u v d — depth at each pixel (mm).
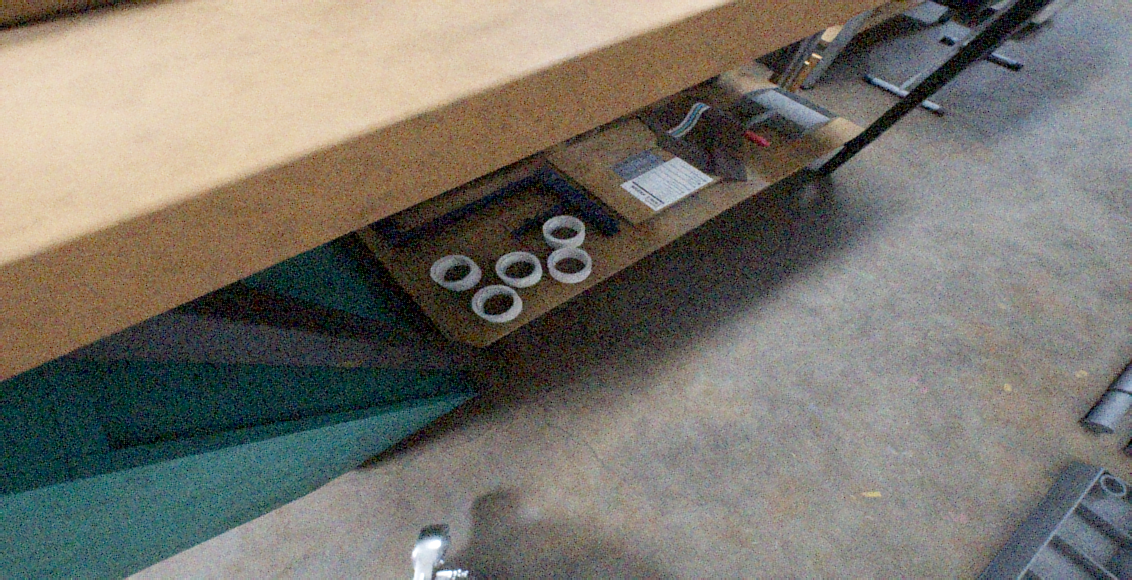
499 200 865
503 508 731
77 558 245
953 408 828
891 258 1023
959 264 1014
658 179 889
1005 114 1326
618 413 819
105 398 195
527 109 106
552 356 882
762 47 150
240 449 233
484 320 725
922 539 710
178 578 675
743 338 907
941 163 1204
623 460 774
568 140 976
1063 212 1106
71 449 158
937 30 1597
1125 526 718
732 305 950
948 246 1044
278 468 343
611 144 948
